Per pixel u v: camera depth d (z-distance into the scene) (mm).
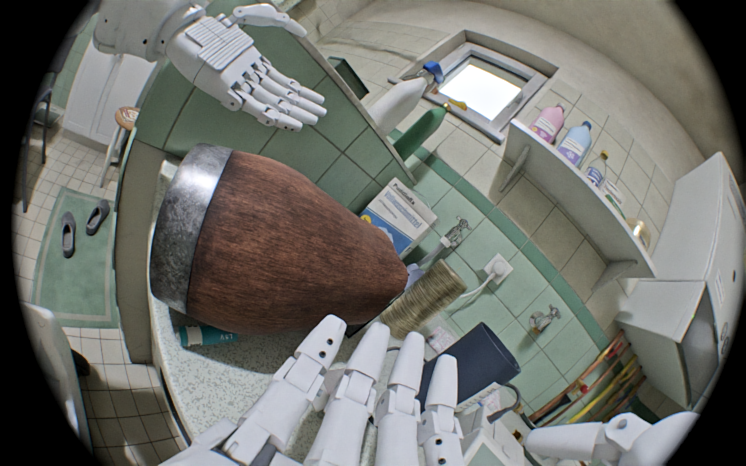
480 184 641
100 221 374
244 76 132
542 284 502
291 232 100
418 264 641
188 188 68
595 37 375
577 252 465
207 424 56
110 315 279
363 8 1293
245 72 129
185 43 68
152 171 177
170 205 61
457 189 671
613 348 321
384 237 190
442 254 652
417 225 526
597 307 394
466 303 591
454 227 584
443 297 299
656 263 259
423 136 587
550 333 454
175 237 62
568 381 373
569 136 419
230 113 217
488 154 644
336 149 403
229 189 82
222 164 85
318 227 115
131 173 147
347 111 349
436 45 841
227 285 78
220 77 104
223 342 110
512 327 514
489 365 161
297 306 105
